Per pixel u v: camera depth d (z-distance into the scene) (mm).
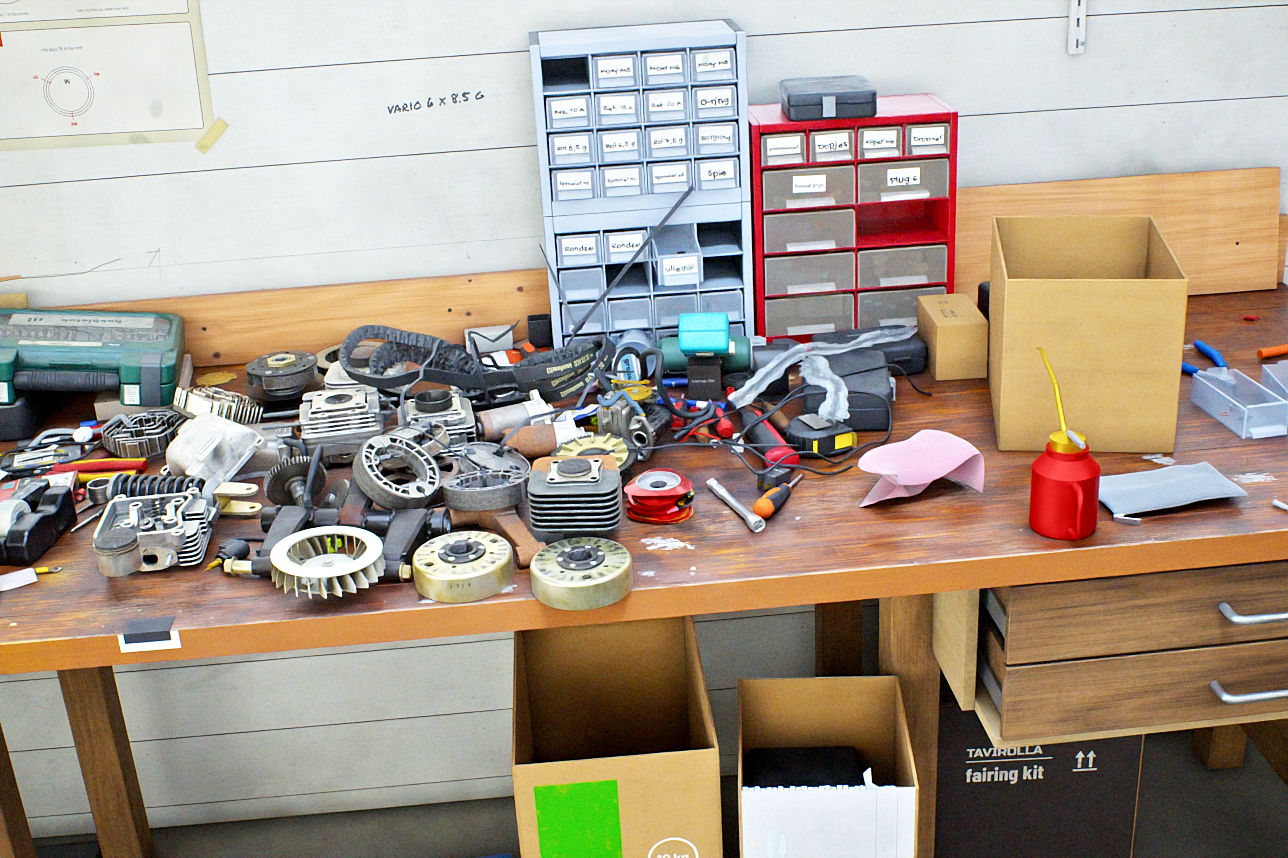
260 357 2218
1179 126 2399
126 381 2128
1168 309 1823
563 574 1616
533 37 2177
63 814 2721
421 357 2183
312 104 2269
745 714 2038
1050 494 1681
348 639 1637
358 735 2705
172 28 2207
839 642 2564
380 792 2757
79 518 1890
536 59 2101
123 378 2126
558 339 2264
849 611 2542
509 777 2768
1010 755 2281
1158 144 2408
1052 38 2327
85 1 2181
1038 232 2108
